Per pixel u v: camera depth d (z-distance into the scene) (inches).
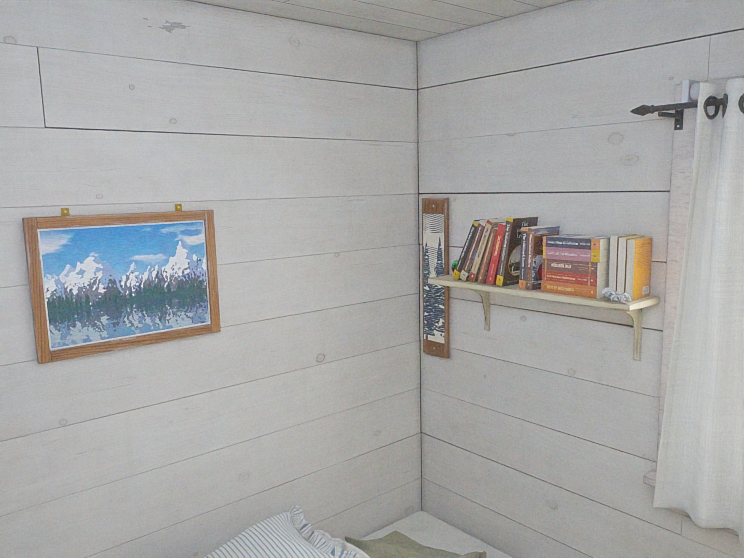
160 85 70.54
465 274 84.63
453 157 91.87
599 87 73.61
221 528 81.54
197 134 73.98
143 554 74.99
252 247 80.25
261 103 78.92
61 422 67.49
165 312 73.12
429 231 96.15
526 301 85.02
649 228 71.01
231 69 75.86
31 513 66.46
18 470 65.21
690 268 63.24
